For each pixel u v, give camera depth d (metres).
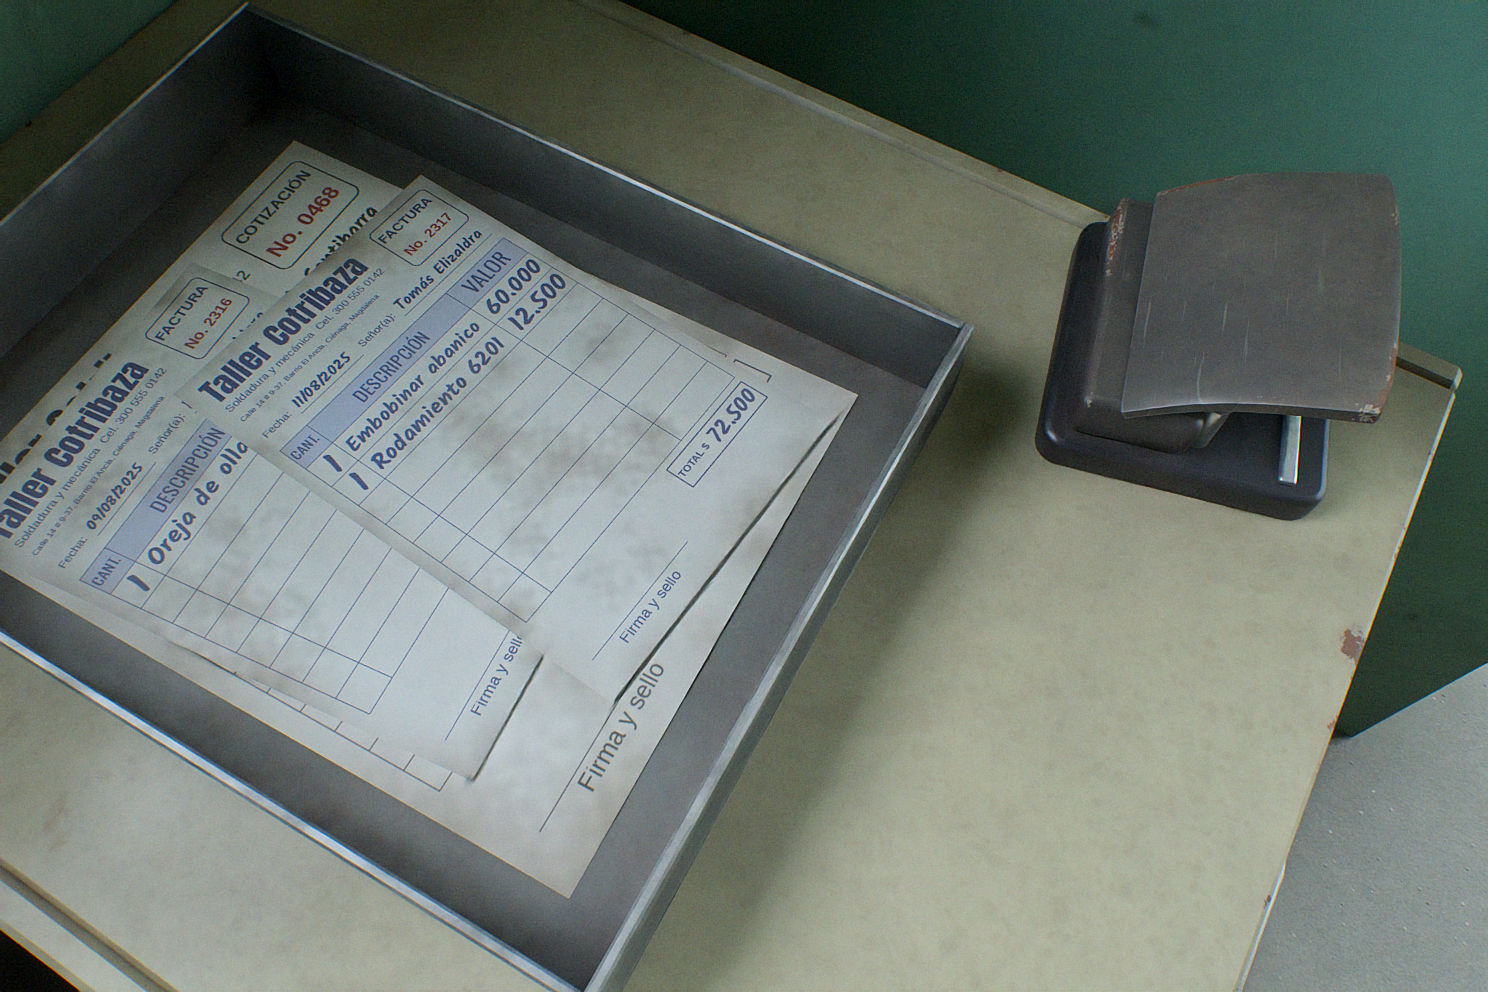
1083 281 0.459
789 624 0.401
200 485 0.421
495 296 0.462
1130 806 0.377
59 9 0.505
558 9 0.550
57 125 0.510
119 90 0.520
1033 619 0.408
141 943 0.353
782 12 0.776
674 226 0.444
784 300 0.447
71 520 0.413
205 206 0.484
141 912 0.357
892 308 0.416
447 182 0.493
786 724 0.388
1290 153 0.657
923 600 0.410
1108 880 0.366
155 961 0.351
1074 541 0.422
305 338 0.450
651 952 0.354
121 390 0.439
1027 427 0.445
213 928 0.355
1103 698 0.394
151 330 0.453
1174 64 0.651
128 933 0.354
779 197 0.498
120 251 0.473
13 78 0.501
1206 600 0.412
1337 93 0.614
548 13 0.549
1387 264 0.391
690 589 0.403
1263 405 0.378
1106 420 0.412
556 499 0.419
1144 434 0.413
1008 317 0.470
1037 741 0.387
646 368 0.447
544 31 0.543
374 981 0.349
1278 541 0.424
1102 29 0.658
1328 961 1.022
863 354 0.449
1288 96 0.630
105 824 0.369
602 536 0.412
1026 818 0.375
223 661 0.389
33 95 0.513
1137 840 0.372
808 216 0.493
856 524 0.368
